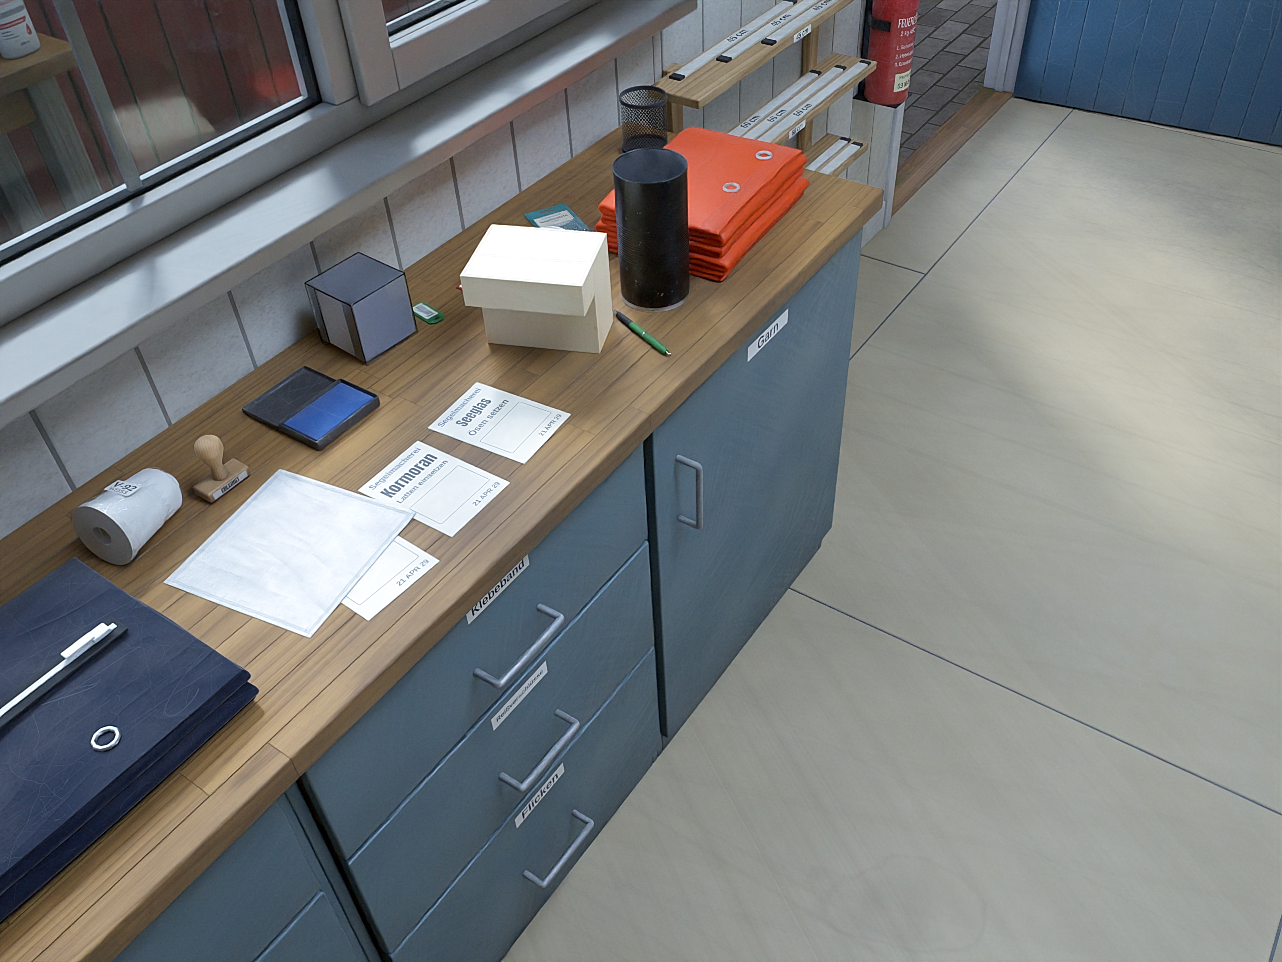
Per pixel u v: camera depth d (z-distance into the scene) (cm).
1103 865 181.5
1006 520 240.6
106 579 115.6
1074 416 265.2
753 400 170.3
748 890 180.9
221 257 132.5
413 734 123.7
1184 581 225.7
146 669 106.1
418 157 150.3
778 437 185.2
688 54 211.0
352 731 113.7
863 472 253.7
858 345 290.0
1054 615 220.6
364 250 159.2
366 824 122.4
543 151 185.2
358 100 153.8
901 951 172.5
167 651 107.7
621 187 144.2
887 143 313.1
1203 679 207.7
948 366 281.6
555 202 179.8
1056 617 220.2
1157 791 191.1
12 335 122.1
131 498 121.3
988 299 302.9
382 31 150.1
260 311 147.4
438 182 166.9
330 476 132.6
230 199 142.2
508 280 137.3
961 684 209.3
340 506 128.5
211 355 143.3
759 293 157.8
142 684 104.7
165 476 125.6
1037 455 255.5
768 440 181.8
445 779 133.5
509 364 147.7
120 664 106.7
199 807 100.1
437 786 132.5
